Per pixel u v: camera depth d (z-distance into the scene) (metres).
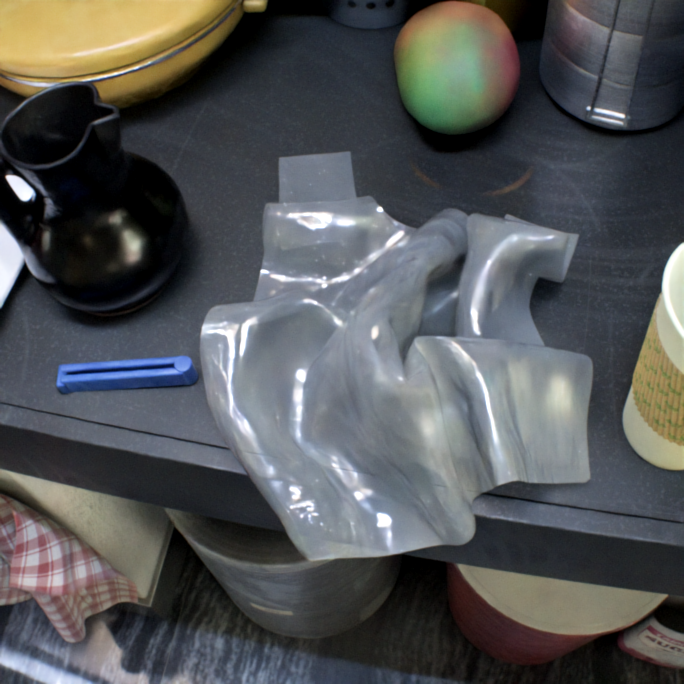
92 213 0.510
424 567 1.301
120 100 0.662
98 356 0.570
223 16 0.648
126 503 1.073
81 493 0.935
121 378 0.542
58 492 0.876
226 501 0.575
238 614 1.276
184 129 0.679
